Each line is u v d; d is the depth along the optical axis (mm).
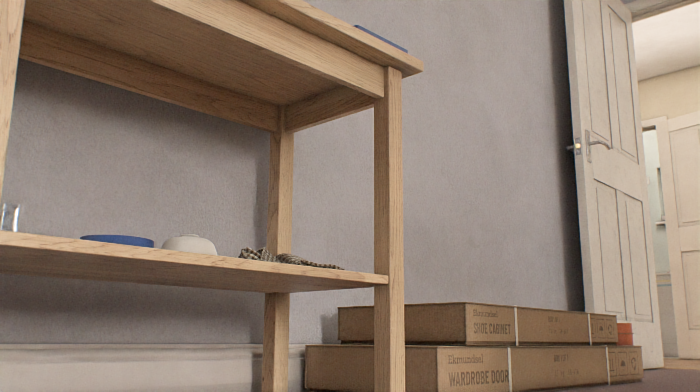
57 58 1255
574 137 2935
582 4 3168
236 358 1551
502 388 1560
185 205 1526
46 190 1296
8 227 877
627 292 3079
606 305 2865
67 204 1323
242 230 1636
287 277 1186
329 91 1552
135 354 1364
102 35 1280
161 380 1399
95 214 1363
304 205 1805
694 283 5197
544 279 2762
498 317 1577
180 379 1432
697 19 4764
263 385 1529
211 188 1586
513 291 2561
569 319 1873
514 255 2607
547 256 2811
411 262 2116
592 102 3081
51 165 1311
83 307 1317
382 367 1291
